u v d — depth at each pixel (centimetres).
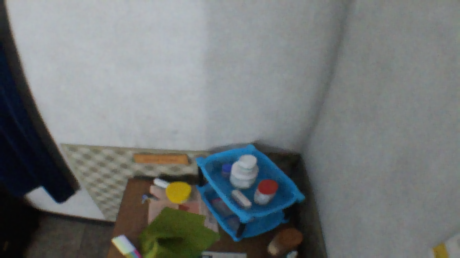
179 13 65.5
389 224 40.7
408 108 40.6
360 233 50.2
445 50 29.5
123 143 100.8
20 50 71.6
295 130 94.0
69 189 115.8
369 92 54.9
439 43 30.6
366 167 54.1
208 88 82.5
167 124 93.3
